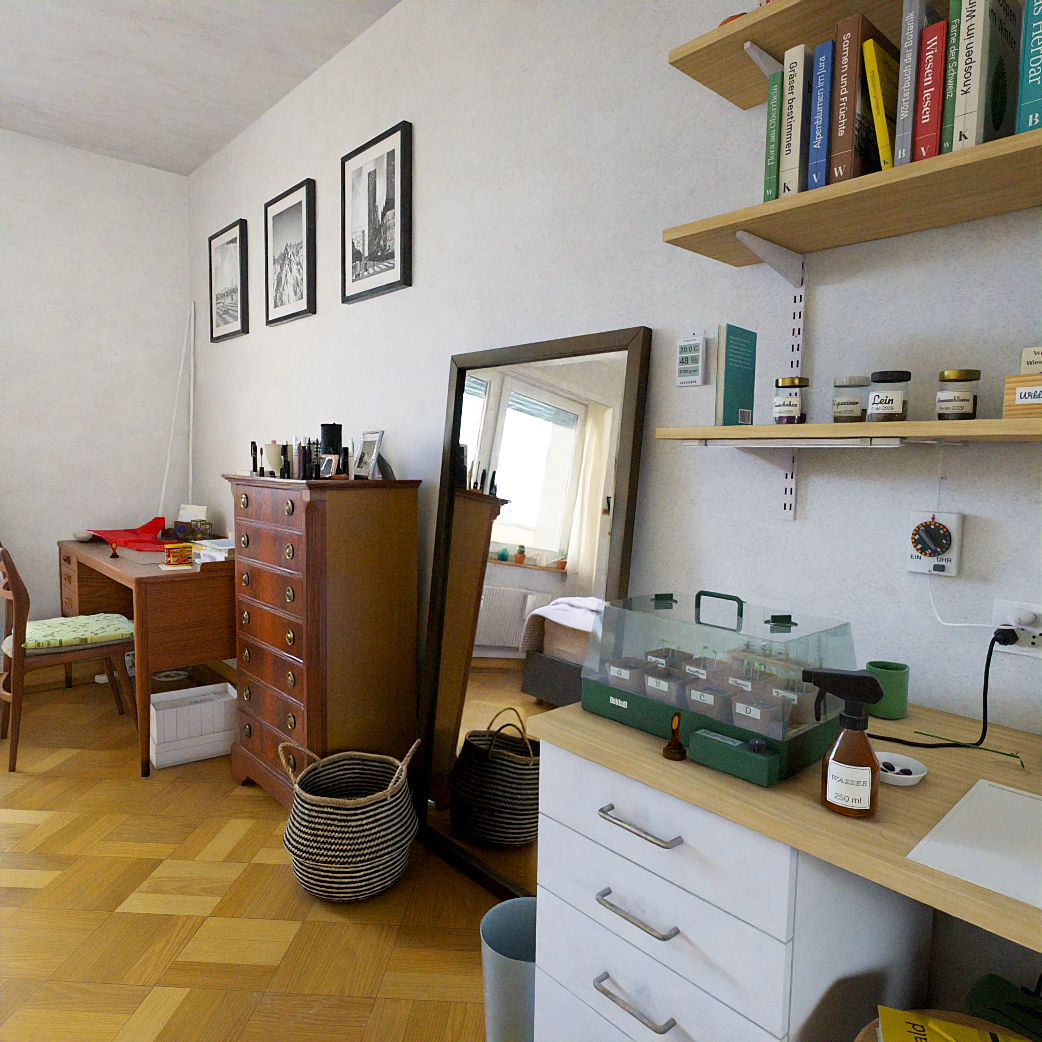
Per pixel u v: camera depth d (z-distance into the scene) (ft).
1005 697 4.039
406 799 6.672
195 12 8.318
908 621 4.399
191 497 13.489
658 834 3.495
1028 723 3.964
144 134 11.536
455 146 7.442
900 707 4.094
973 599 4.135
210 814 7.946
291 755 7.600
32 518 12.070
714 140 5.233
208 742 9.393
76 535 11.584
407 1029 5.012
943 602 4.251
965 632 4.172
